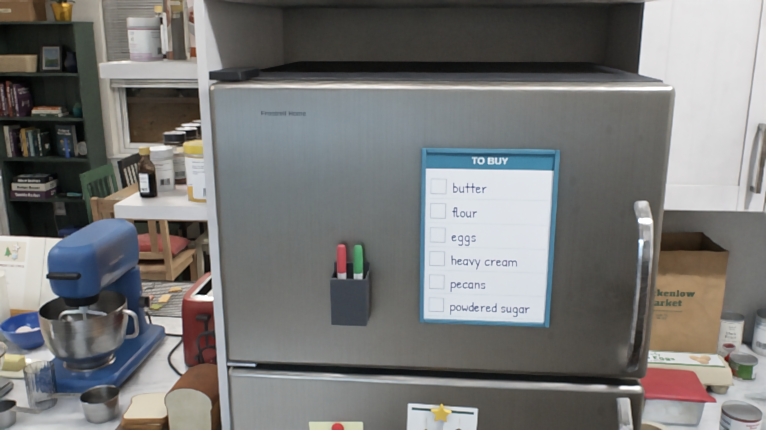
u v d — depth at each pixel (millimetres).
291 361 1270
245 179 1189
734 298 1957
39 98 5463
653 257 1159
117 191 4861
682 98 1516
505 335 1218
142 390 1726
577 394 1234
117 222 1881
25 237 2155
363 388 1270
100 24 5296
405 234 1188
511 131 1128
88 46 5229
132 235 1881
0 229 5468
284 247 1214
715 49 1484
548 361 1223
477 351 1230
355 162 1164
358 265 1178
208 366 1585
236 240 1219
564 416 1247
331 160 1167
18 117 5282
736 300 1958
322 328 1247
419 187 1165
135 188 4646
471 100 1121
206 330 1790
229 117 1165
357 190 1176
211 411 1496
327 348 1256
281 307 1244
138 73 1433
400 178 1164
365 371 1281
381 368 1292
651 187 1130
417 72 1366
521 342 1219
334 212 1190
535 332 1211
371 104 1137
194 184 1506
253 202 1199
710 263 1739
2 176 5405
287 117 1155
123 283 1890
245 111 1159
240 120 1164
